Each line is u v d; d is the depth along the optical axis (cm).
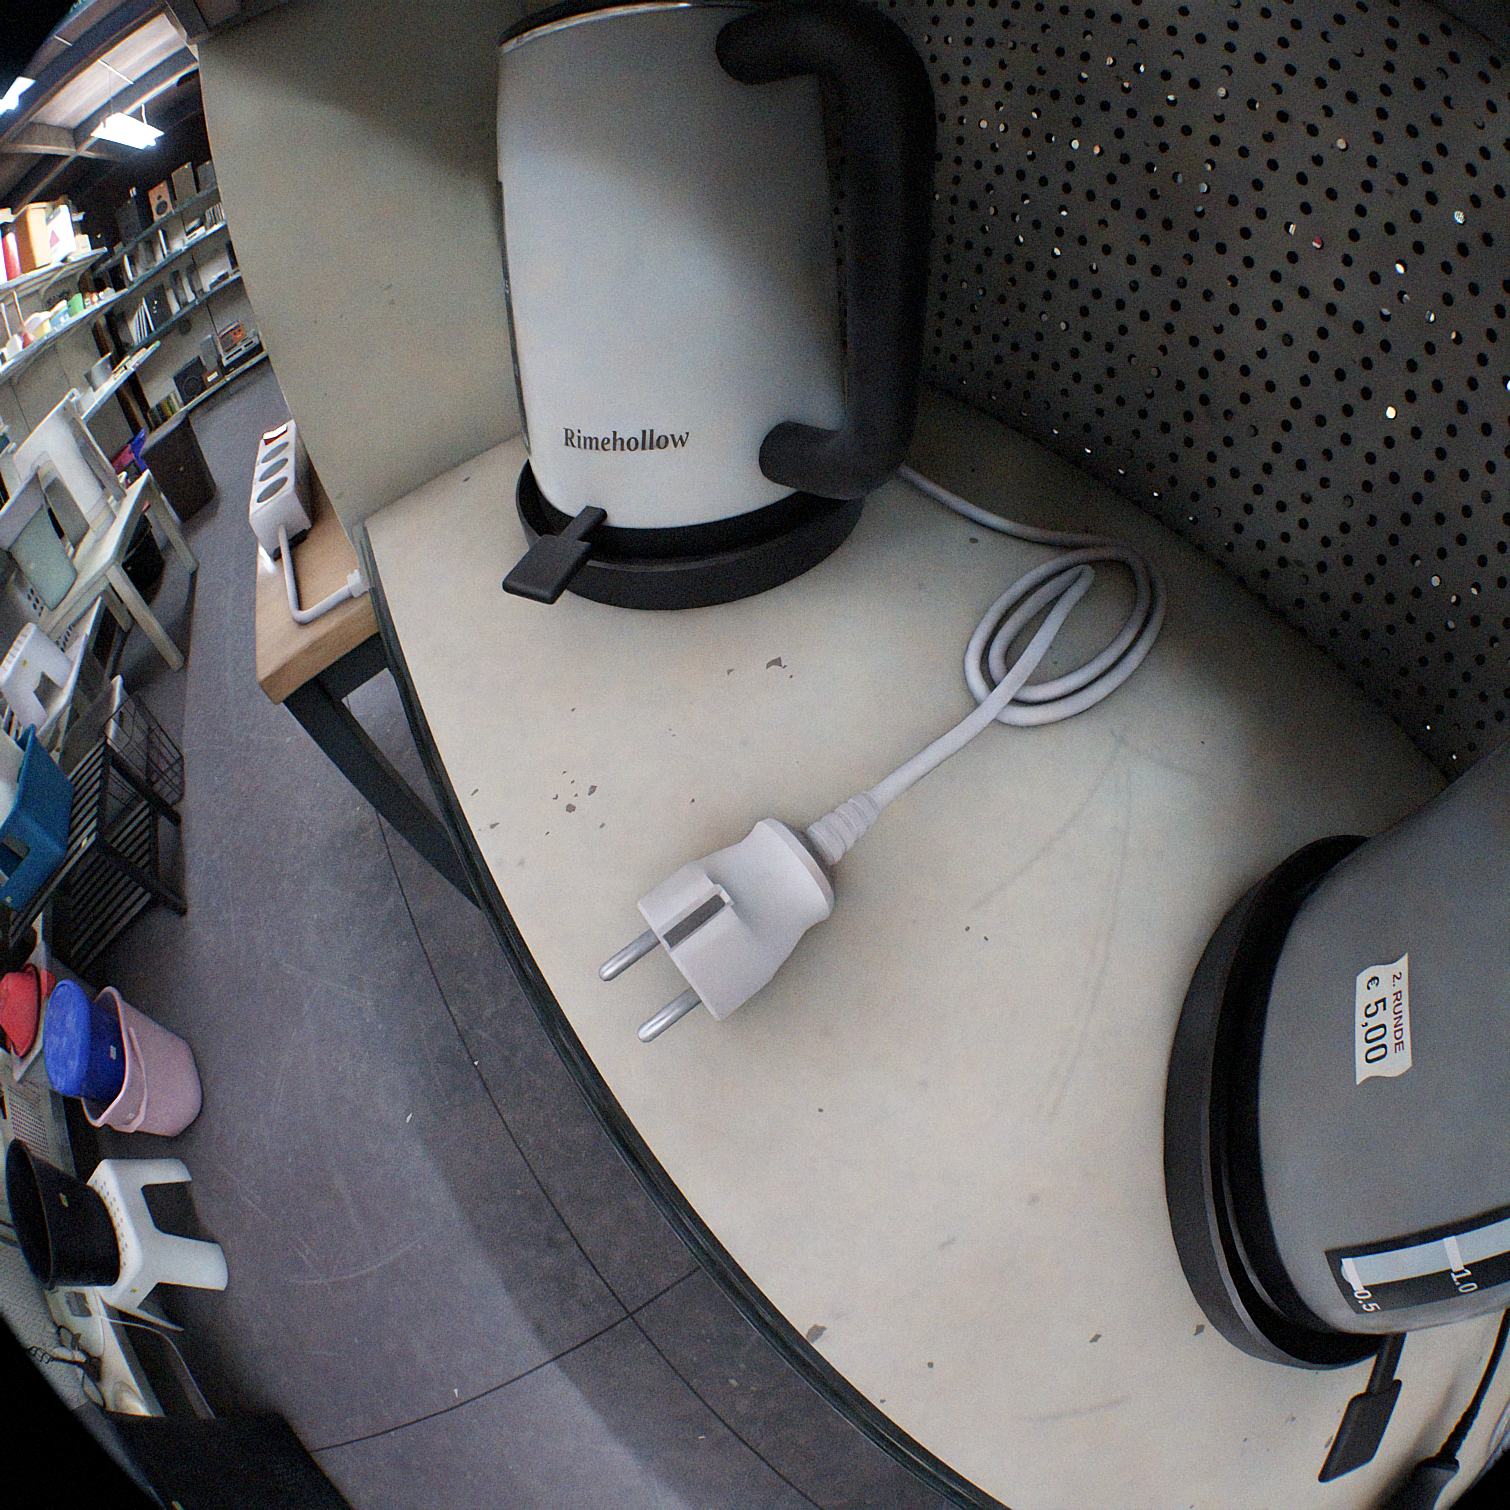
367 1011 94.4
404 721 136.6
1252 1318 7.7
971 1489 7.2
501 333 30.1
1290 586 25.0
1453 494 15.0
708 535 23.4
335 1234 65.8
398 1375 50.9
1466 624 16.6
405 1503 29.7
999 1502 6.8
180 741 129.7
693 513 22.5
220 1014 86.2
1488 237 9.3
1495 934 5.4
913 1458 9.9
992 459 32.4
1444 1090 5.4
